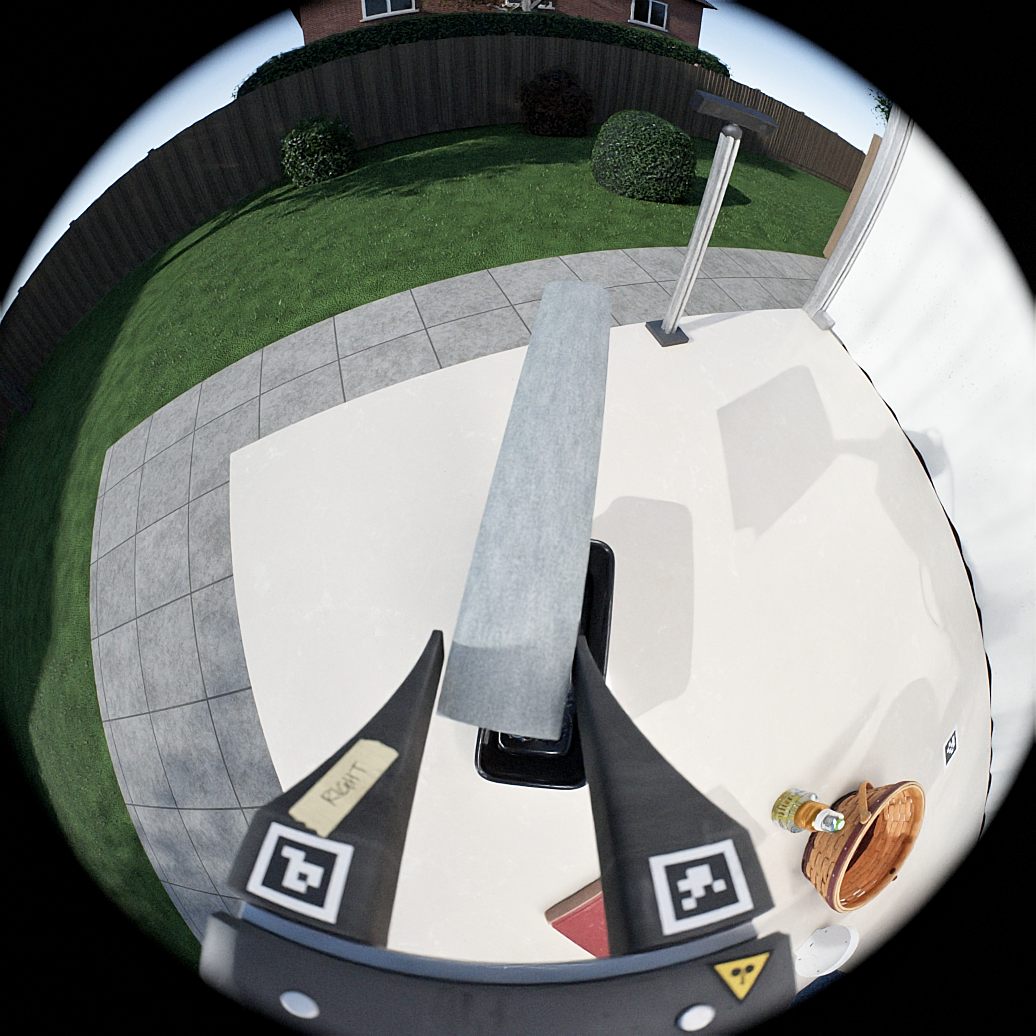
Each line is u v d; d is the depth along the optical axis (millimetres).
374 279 1964
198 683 1098
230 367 1717
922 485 522
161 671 1096
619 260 2018
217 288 2142
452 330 1737
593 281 1913
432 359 1662
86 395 1839
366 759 73
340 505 495
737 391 578
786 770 356
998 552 347
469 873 322
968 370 338
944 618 412
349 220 2381
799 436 548
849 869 247
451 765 377
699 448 532
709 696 403
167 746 969
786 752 366
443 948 267
